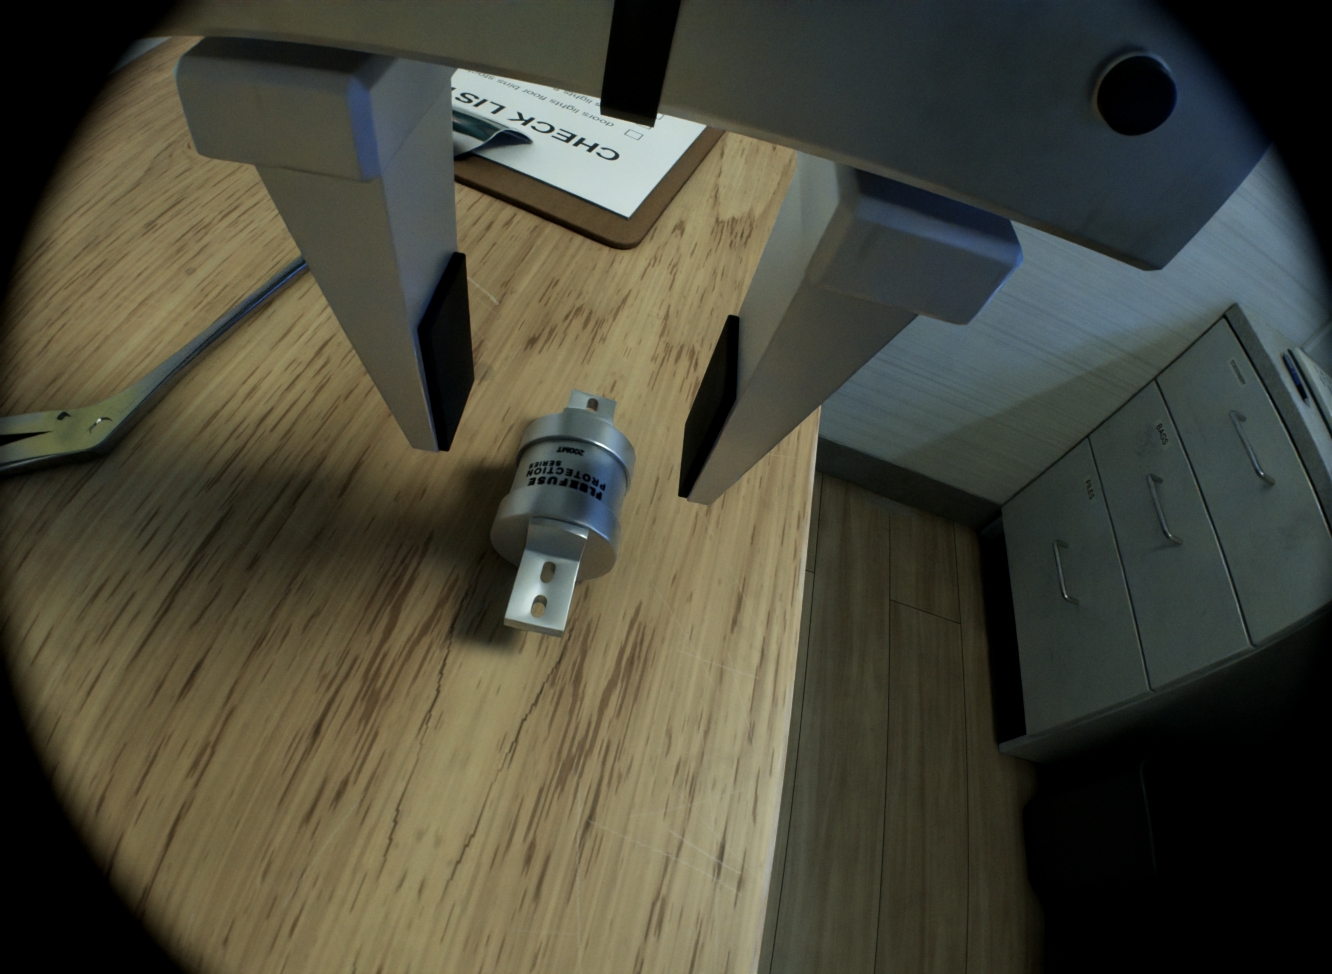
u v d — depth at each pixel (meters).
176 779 0.101
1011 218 0.052
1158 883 0.768
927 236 0.059
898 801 1.046
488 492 0.155
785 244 0.081
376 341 0.086
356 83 0.052
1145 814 0.823
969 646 1.282
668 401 0.191
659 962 0.107
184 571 0.123
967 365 1.141
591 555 0.134
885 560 1.355
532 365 0.184
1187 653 0.810
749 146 0.315
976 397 1.193
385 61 0.055
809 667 1.153
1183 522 0.894
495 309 0.194
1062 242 0.917
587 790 0.122
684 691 0.140
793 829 0.974
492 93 0.269
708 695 0.141
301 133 0.055
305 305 0.174
